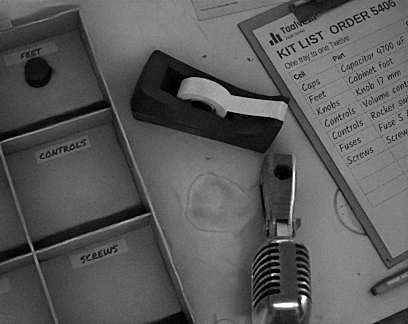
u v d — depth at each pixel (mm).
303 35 1007
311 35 1008
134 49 985
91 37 986
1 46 952
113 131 942
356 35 1013
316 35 1008
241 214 926
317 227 928
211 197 930
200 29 1002
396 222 934
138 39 990
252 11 1017
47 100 948
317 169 952
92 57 941
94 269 886
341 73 993
